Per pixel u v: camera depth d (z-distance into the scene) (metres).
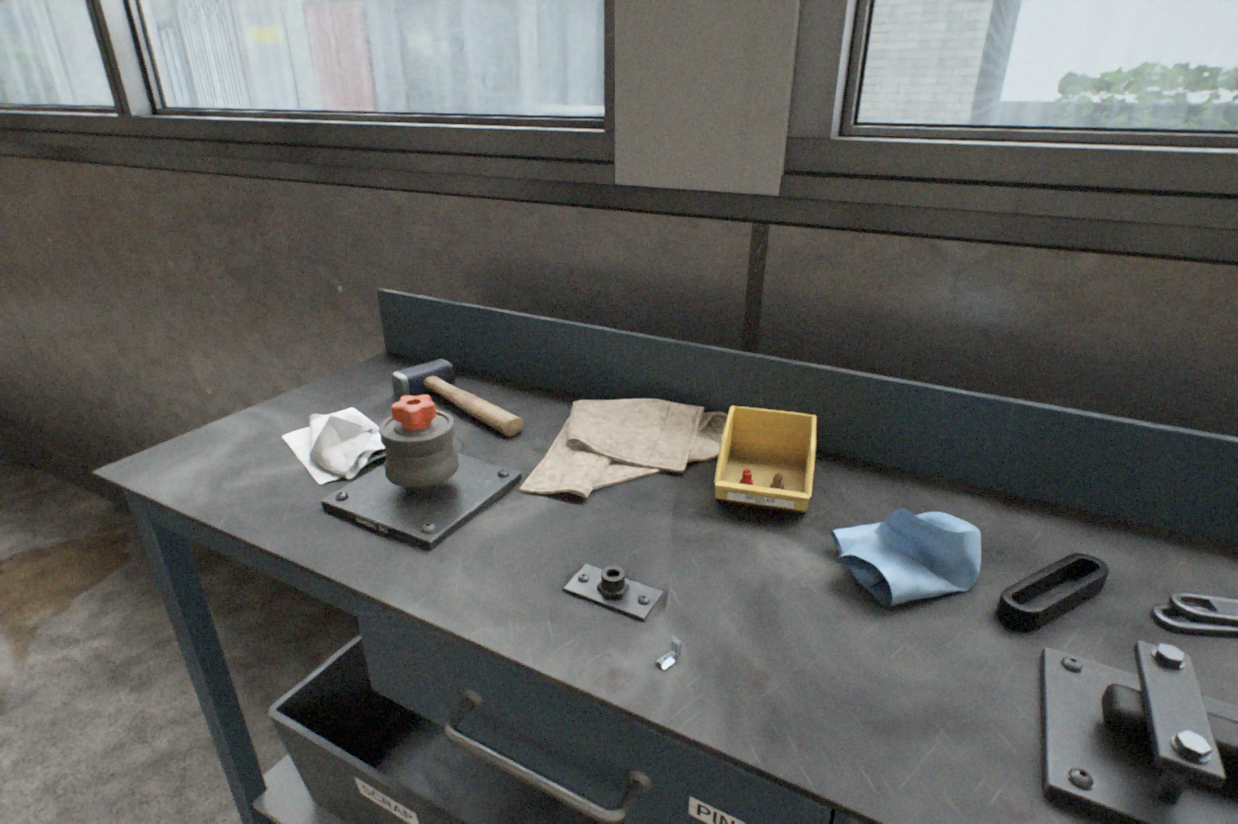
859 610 0.657
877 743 0.524
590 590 0.677
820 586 0.689
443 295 1.383
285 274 1.597
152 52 1.650
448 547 0.746
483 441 0.970
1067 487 0.813
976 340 0.940
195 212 1.673
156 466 0.905
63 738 1.576
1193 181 0.773
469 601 0.668
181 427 2.116
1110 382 0.883
